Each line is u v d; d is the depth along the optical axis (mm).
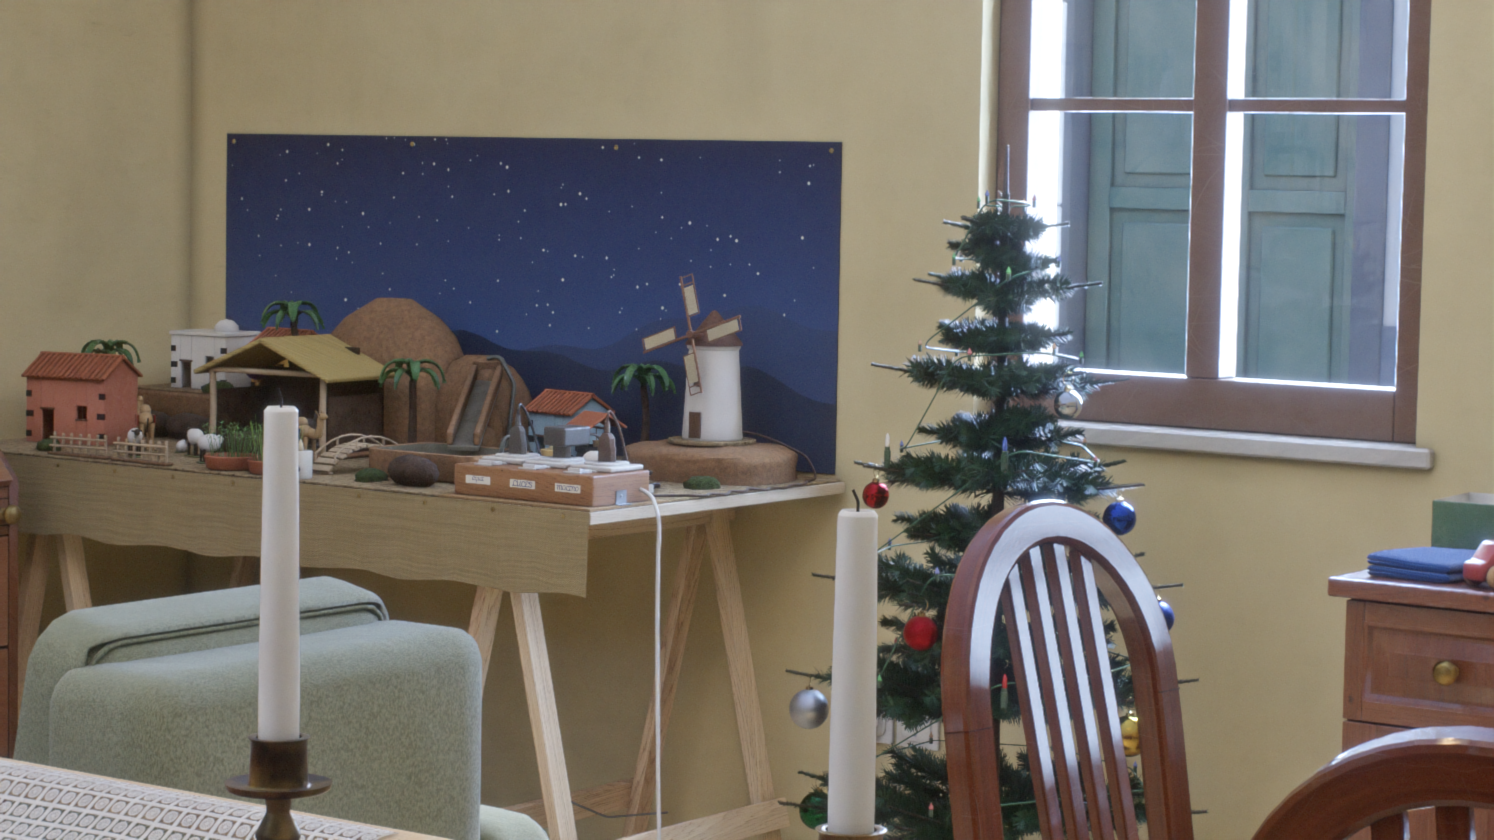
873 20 5382
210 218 6313
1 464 5443
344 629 3471
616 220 5718
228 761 3188
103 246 6166
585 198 5757
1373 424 4945
